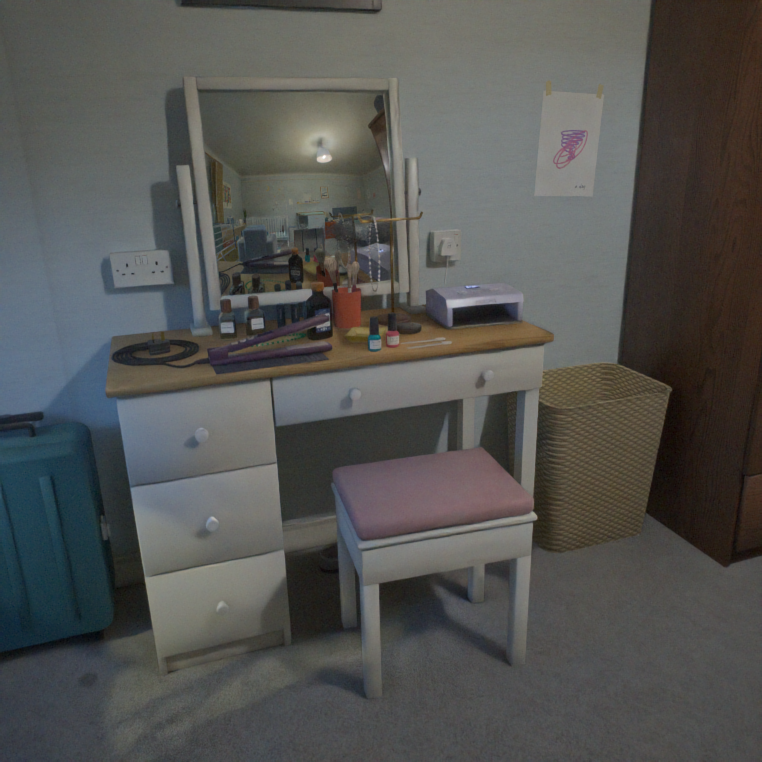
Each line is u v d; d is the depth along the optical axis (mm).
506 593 1923
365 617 1490
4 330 1703
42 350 1746
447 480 1593
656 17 1985
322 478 2123
